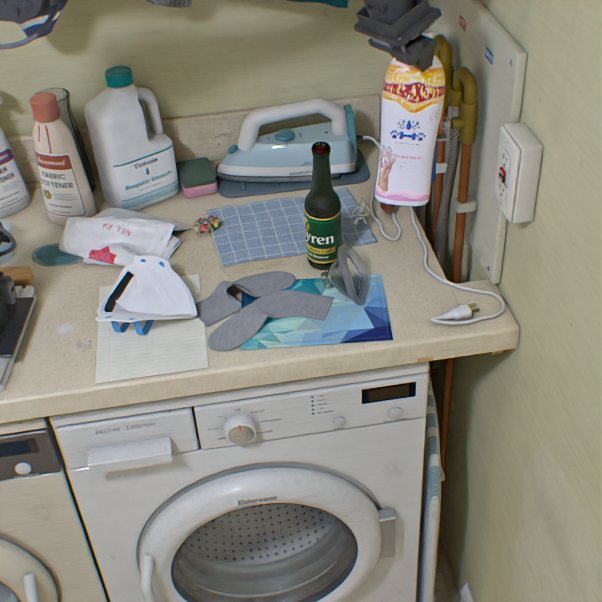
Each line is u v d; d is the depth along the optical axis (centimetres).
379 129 178.9
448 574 204.3
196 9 159.8
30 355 133.8
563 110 106.5
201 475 146.3
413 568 173.0
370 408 141.7
